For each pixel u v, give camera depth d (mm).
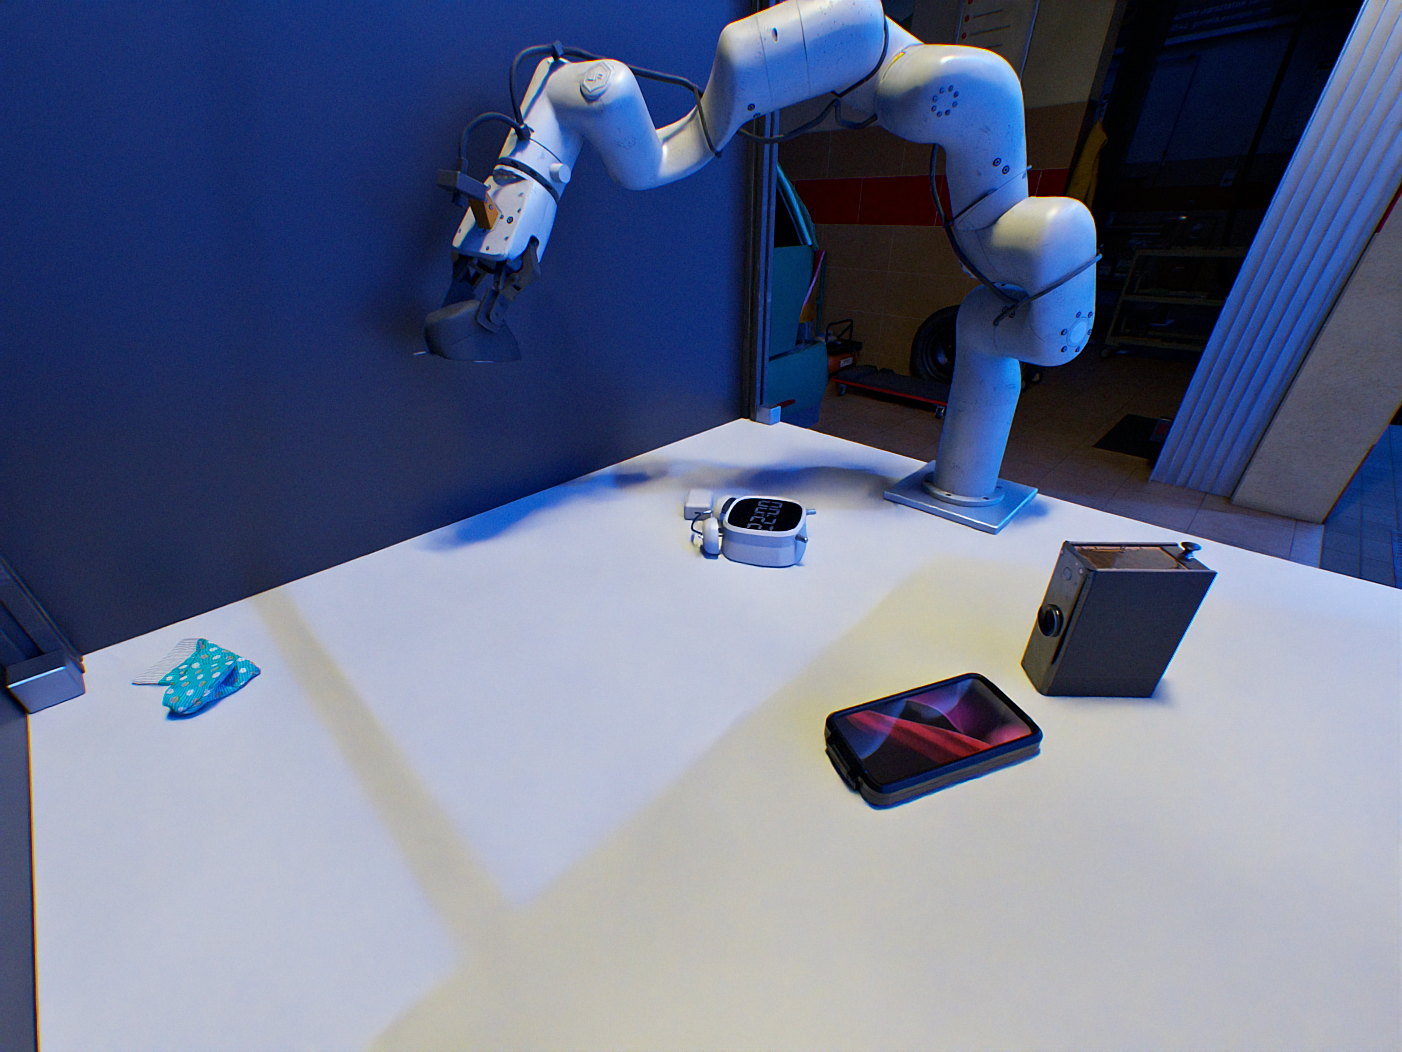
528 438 923
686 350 1108
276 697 565
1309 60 6972
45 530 571
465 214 743
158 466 611
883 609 685
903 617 671
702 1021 338
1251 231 7715
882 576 746
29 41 478
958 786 474
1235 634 640
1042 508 909
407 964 365
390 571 761
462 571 761
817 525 865
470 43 686
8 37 470
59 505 571
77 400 556
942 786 474
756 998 347
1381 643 627
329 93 611
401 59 645
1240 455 2566
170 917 392
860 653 618
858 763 469
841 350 4360
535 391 904
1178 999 349
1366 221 2121
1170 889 403
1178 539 821
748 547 760
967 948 370
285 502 705
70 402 554
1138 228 8400
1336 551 2230
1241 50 7280
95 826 451
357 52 617
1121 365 4823
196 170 561
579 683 581
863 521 875
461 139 603
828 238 4459
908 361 4372
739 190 1067
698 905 394
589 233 878
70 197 515
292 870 417
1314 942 377
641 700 561
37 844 440
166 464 615
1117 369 4708
